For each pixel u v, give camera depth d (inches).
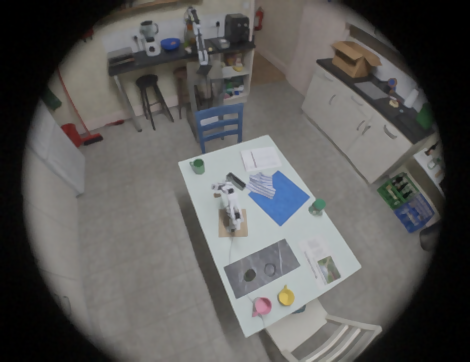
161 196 82.20
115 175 87.15
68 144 76.42
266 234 44.97
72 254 59.37
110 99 95.37
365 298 62.43
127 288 62.17
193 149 97.31
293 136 105.19
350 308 60.78
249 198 49.97
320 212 48.52
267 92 127.61
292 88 132.16
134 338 53.87
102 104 95.34
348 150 88.70
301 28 103.98
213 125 61.80
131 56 75.05
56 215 57.83
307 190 51.96
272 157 57.76
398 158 66.28
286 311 36.37
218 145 99.43
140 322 56.77
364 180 88.13
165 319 57.90
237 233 44.33
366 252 71.76
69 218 65.21
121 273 64.70
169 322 57.50
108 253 68.14
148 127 105.15
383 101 68.49
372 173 80.01
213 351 53.62
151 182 85.82
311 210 46.94
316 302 47.06
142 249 69.84
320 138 105.38
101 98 92.54
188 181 52.11
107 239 70.97
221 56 102.21
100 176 86.54
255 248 43.13
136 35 75.34
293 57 120.88
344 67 78.43
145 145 97.77
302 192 51.37
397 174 87.70
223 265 40.92
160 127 105.35
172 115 111.18
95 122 100.74
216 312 59.93
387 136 67.90
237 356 53.07
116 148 96.19
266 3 126.96
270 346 54.79
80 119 87.02
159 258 68.45
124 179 86.14
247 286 38.80
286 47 129.77
